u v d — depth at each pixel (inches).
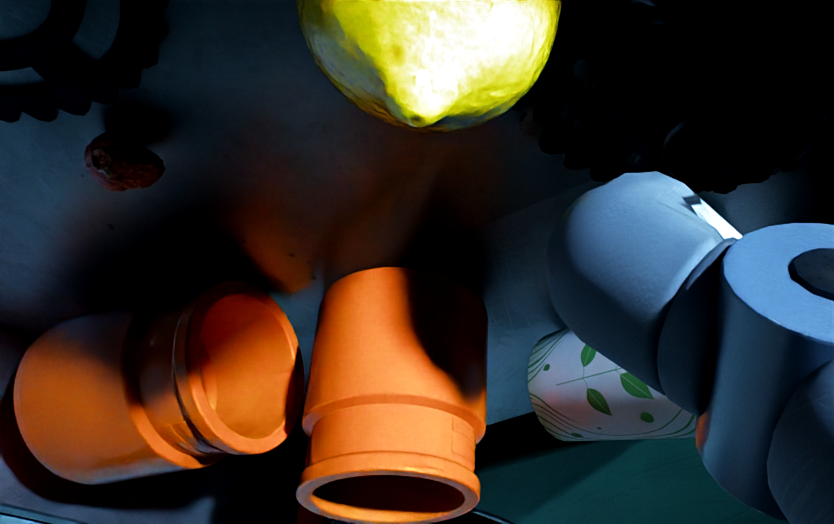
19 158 11.26
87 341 12.89
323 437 12.79
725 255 2.63
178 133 11.04
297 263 13.80
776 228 2.80
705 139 9.36
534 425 20.94
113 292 14.28
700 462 20.93
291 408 14.31
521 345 16.65
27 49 9.54
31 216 12.36
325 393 12.93
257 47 9.88
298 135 11.21
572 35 9.37
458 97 6.40
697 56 8.96
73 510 15.18
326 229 13.04
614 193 3.03
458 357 13.56
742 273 2.54
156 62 9.88
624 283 2.82
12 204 12.10
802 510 2.28
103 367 12.54
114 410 12.46
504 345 16.62
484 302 15.16
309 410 13.09
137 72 10.03
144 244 13.14
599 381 14.01
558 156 11.81
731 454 2.66
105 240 12.99
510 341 16.49
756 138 9.37
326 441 12.69
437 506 14.27
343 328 13.42
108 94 10.23
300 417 19.14
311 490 12.71
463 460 13.12
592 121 10.02
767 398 2.45
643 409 13.66
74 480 13.56
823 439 2.20
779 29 8.92
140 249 13.25
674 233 2.80
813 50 9.19
